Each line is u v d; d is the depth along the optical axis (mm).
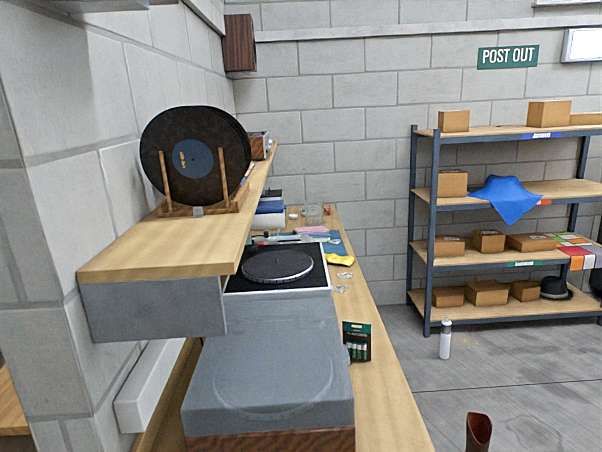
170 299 683
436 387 2280
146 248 750
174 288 677
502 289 2828
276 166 2816
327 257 1847
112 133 836
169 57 1271
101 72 803
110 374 765
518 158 2866
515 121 2783
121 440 792
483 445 1608
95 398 706
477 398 2183
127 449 815
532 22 2558
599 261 2607
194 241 775
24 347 646
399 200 2932
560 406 2098
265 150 1764
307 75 2636
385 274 3118
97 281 667
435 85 2686
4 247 593
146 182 1006
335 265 1816
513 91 2719
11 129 540
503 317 2721
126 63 931
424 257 2702
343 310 1428
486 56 2638
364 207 2938
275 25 2533
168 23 1278
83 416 696
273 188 2865
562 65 2678
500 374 2358
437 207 2453
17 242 589
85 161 719
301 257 1448
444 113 2421
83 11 685
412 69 2650
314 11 2516
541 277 3179
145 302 683
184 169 945
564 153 2869
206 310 693
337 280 1666
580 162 2869
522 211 2462
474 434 1774
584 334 2694
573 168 2907
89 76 754
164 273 667
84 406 688
